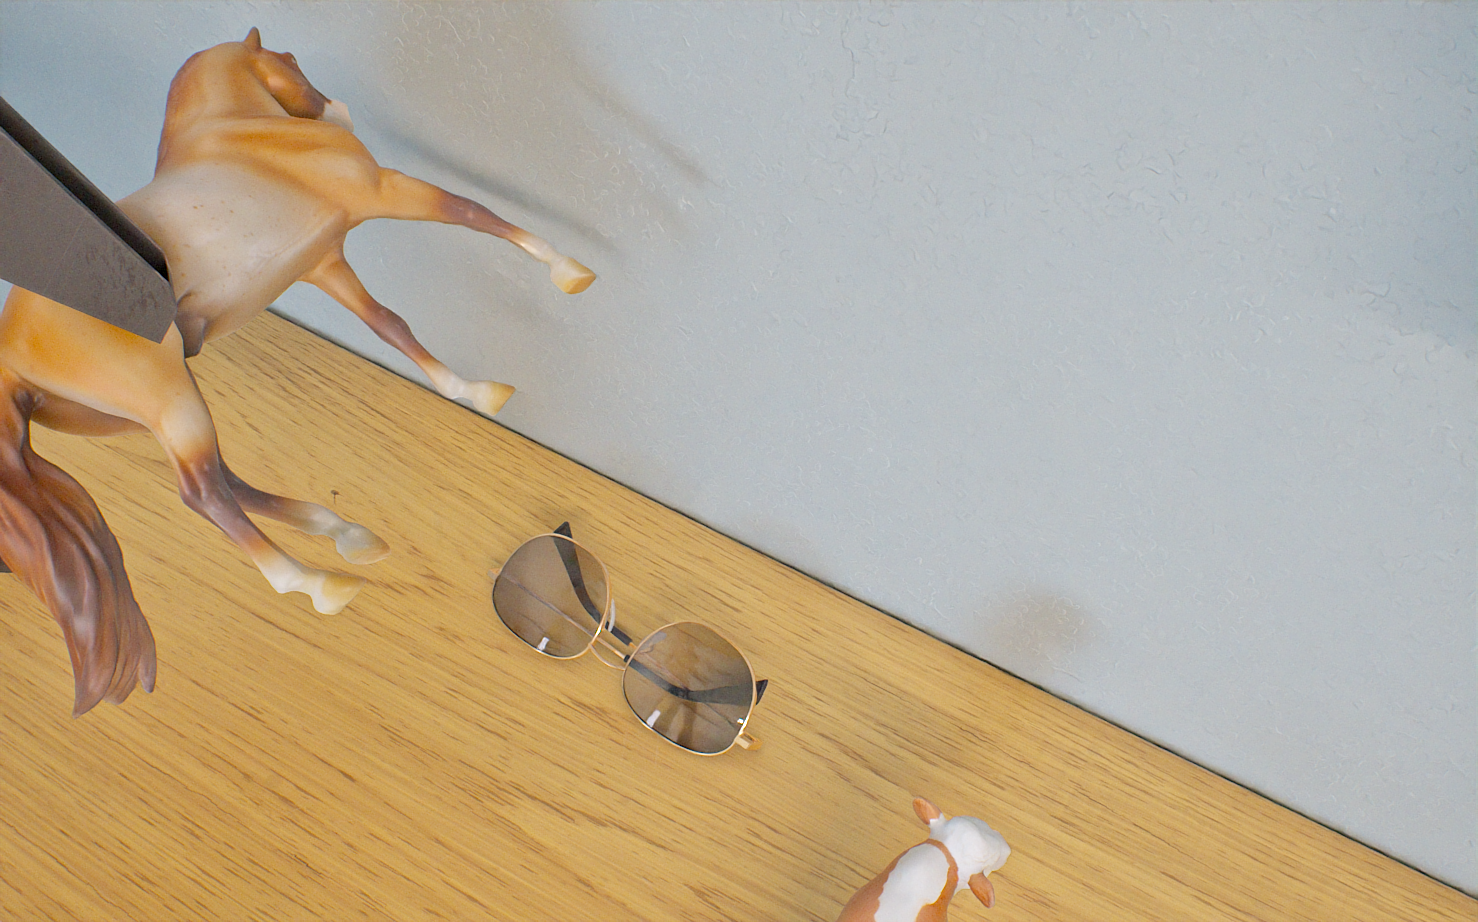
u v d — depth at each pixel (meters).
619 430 0.670
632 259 0.600
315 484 0.664
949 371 0.550
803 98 0.510
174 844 0.526
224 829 0.533
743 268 0.572
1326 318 0.457
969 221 0.505
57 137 0.766
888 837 0.560
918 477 0.591
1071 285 0.500
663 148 0.556
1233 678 0.567
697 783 0.569
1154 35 0.432
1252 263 0.459
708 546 0.661
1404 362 0.452
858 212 0.528
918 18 0.469
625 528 0.664
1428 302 0.436
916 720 0.602
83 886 0.510
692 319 0.603
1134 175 0.463
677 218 0.574
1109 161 0.464
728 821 0.558
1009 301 0.517
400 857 0.533
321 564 0.630
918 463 0.586
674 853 0.546
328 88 0.633
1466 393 0.447
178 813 0.535
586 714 0.588
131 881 0.513
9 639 0.584
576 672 0.603
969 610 0.622
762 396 0.609
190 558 0.625
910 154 0.501
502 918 0.519
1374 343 0.453
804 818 0.563
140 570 0.617
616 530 0.662
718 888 0.537
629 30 0.531
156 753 0.553
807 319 0.571
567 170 0.589
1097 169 0.468
